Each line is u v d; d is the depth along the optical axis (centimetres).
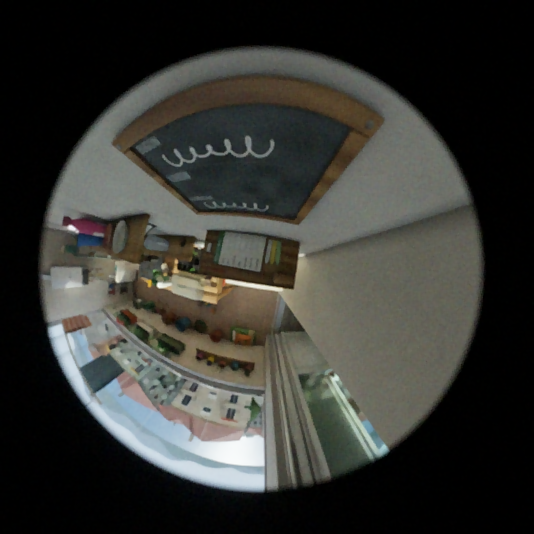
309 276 58.1
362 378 11.1
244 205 19.8
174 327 162.9
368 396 7.1
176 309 181.5
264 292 181.5
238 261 40.2
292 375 83.6
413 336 5.6
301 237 36.0
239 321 181.5
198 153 7.2
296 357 111.1
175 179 10.8
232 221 30.9
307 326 47.7
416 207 5.1
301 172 9.6
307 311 52.0
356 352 16.5
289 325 181.5
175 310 181.5
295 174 10.1
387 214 10.3
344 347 21.1
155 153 5.1
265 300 181.5
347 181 8.9
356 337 18.6
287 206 18.1
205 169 10.0
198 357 107.8
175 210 23.0
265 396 77.0
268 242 41.3
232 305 181.5
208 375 89.1
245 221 30.0
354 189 9.6
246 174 11.3
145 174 8.0
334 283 34.5
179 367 86.5
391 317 11.2
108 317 81.5
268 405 57.7
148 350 86.3
